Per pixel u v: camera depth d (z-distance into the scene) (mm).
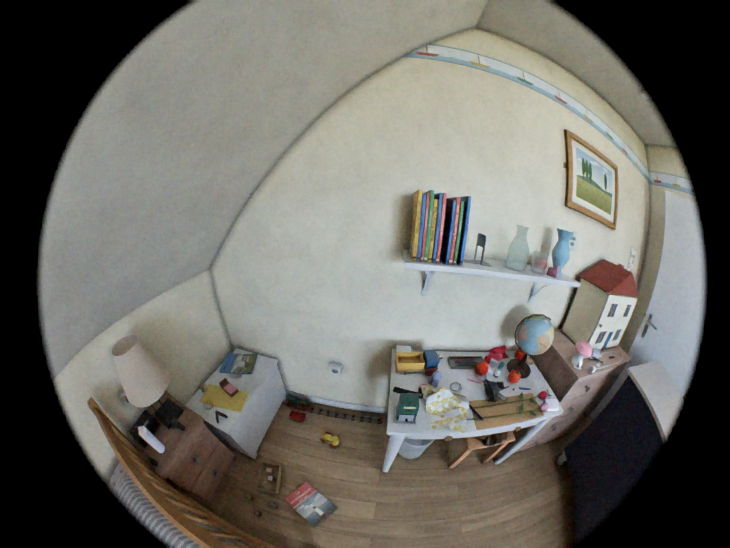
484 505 538
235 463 728
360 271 933
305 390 1311
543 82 421
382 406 1278
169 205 412
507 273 637
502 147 646
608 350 605
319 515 548
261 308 1084
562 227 717
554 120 512
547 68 356
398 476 830
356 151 742
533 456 747
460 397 730
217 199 638
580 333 702
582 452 423
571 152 539
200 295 964
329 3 139
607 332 586
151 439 273
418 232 656
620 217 577
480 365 829
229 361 1087
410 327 1011
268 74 308
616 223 585
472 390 759
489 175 706
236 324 1167
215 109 291
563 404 597
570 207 651
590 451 364
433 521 515
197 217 601
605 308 546
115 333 356
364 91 628
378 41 377
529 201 712
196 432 502
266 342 1180
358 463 915
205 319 1007
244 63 219
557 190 658
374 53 443
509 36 305
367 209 829
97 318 237
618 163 442
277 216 879
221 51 138
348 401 1296
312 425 1152
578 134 493
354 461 927
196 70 138
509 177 692
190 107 219
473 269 649
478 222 789
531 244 781
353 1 151
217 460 558
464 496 637
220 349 1135
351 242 889
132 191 230
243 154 556
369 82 607
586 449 406
